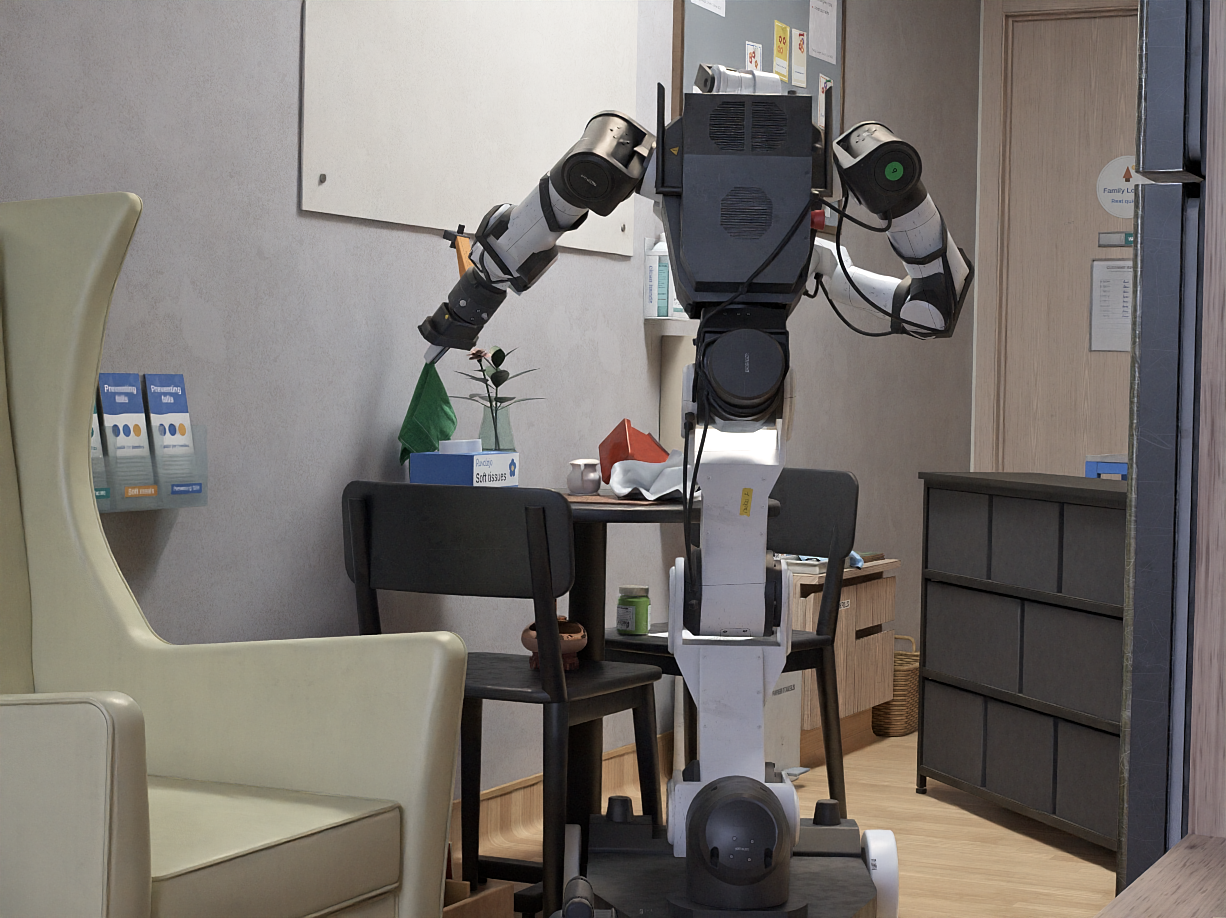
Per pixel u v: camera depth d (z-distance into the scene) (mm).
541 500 3578
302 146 3892
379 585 3719
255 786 2798
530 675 3856
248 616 3797
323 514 3998
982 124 7583
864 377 6620
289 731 2799
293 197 3880
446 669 2743
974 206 7591
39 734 2194
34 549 2993
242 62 3730
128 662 2917
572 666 3912
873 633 6010
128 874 2200
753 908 3255
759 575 3605
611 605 5093
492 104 4500
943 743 5160
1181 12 2179
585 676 3850
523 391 4674
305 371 3931
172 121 3562
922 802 5157
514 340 4631
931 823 4907
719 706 3587
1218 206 2079
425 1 4249
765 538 3600
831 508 4590
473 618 4509
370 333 4122
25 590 2974
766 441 3625
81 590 2959
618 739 5149
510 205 3805
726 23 5553
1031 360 7618
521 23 4600
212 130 3660
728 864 3235
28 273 3013
